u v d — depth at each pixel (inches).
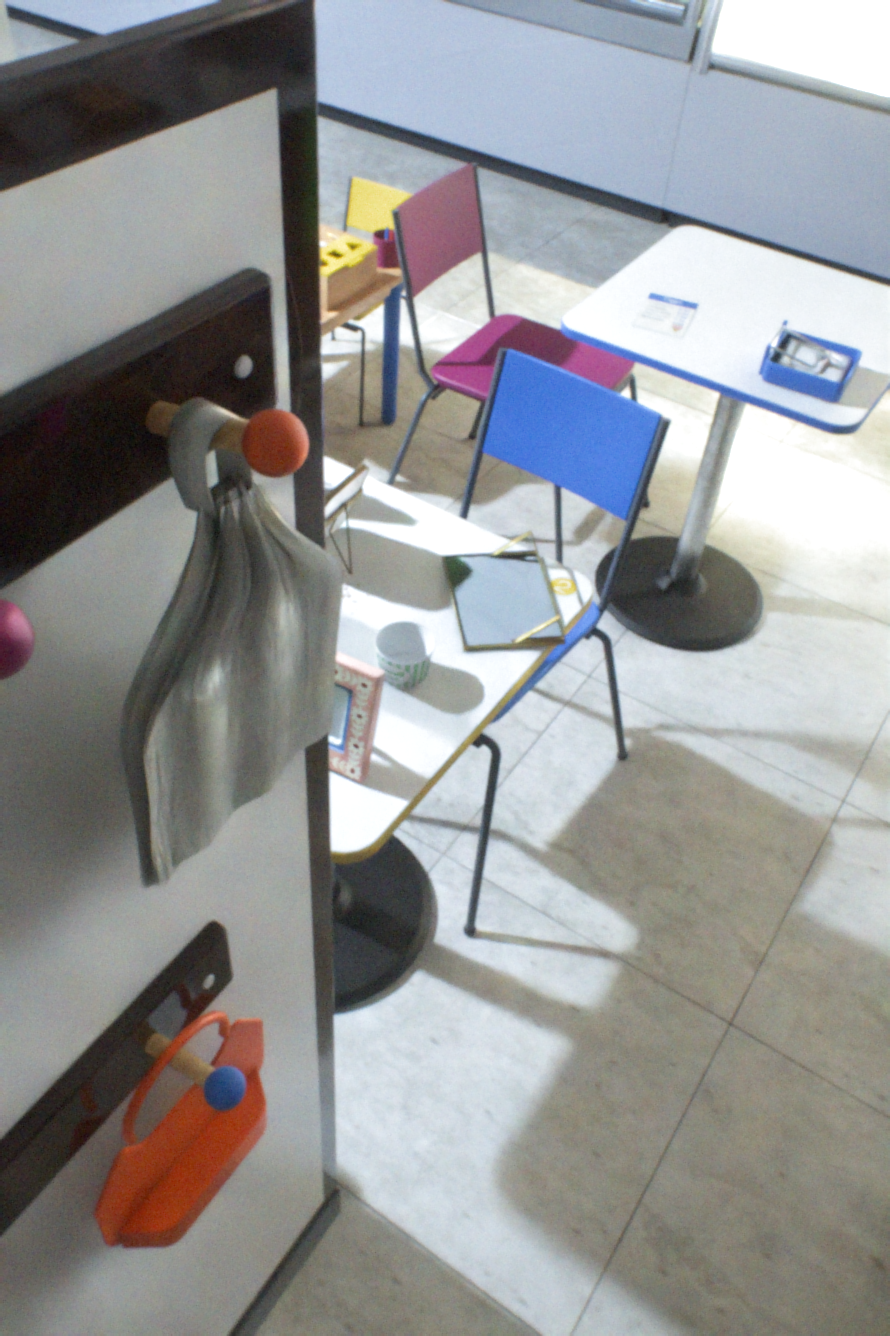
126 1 197.16
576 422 75.61
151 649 21.37
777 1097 71.56
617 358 102.82
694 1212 66.19
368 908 78.25
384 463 119.05
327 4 175.06
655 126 156.96
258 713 24.82
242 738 25.02
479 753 90.78
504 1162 67.60
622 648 100.71
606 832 85.84
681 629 101.55
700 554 102.38
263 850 34.10
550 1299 62.39
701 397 132.65
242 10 18.90
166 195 19.05
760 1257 64.63
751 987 77.08
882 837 87.11
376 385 130.17
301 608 24.44
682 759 91.64
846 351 79.87
